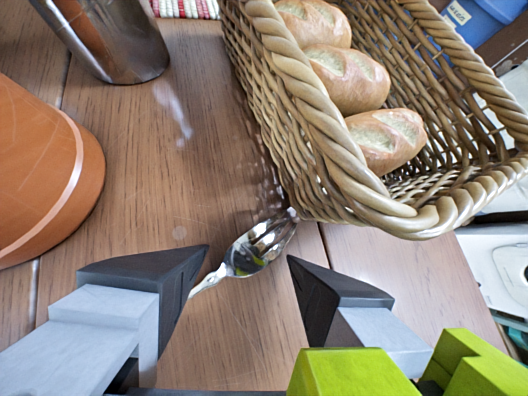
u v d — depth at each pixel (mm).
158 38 115
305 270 71
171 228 99
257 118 121
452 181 81
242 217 111
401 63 132
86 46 92
